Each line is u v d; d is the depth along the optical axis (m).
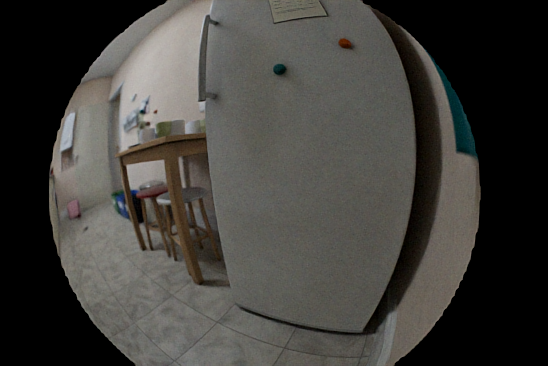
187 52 1.183
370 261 0.393
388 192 0.338
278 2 0.280
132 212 1.084
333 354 0.417
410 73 0.339
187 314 0.653
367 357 0.338
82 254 0.897
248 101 0.426
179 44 1.196
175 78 1.316
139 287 0.770
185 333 0.539
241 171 0.491
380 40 0.226
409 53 0.256
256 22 0.338
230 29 0.374
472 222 0.107
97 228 1.466
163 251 1.177
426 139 0.361
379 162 0.333
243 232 0.546
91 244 1.107
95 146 2.240
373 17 0.187
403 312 0.326
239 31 0.367
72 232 1.232
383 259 0.375
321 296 0.487
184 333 0.538
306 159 0.406
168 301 0.716
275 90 0.388
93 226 1.507
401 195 0.324
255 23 0.340
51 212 0.638
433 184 0.331
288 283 0.527
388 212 0.347
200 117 1.296
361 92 0.306
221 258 1.121
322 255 0.451
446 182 0.248
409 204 0.318
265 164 0.454
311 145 0.392
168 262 1.051
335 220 0.412
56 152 1.155
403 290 0.410
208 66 0.444
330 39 0.286
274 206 0.475
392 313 0.400
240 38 0.375
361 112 0.321
